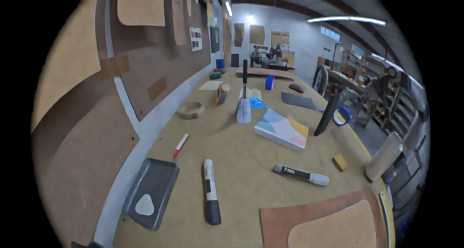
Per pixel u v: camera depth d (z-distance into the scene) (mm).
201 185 226
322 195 189
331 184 203
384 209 87
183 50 458
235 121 381
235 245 143
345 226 120
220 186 225
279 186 219
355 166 223
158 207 182
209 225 169
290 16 2851
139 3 95
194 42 553
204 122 381
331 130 343
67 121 61
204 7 567
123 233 125
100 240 77
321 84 1219
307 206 178
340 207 156
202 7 534
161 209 168
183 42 351
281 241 139
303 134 303
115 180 180
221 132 343
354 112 1316
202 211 187
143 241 127
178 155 283
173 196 205
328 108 248
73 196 56
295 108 447
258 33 3617
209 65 977
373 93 166
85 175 98
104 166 150
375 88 152
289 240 136
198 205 196
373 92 165
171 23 302
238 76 760
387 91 1286
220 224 171
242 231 161
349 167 225
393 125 1269
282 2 2126
